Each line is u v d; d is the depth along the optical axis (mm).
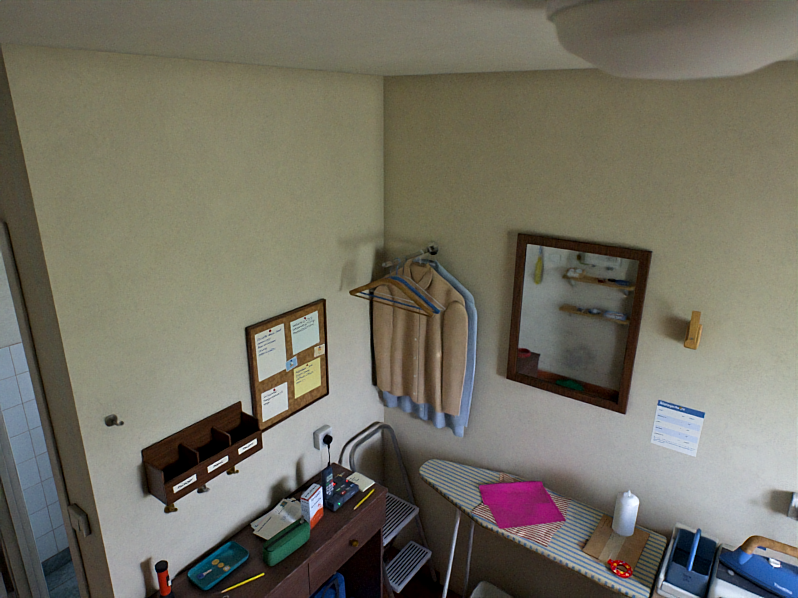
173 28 973
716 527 1944
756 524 1861
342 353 2422
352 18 854
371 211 2394
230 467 1861
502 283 2200
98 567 1738
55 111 1322
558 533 2014
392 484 2895
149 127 1517
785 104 1530
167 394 1731
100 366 1535
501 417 2371
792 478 1760
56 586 2843
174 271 1666
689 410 1894
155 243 1598
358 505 2238
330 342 2339
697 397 1869
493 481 2294
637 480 2075
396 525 2636
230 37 1089
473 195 2176
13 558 2455
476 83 2050
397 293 2383
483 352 2340
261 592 1837
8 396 2593
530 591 2524
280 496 2269
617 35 556
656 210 1795
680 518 2013
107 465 1611
